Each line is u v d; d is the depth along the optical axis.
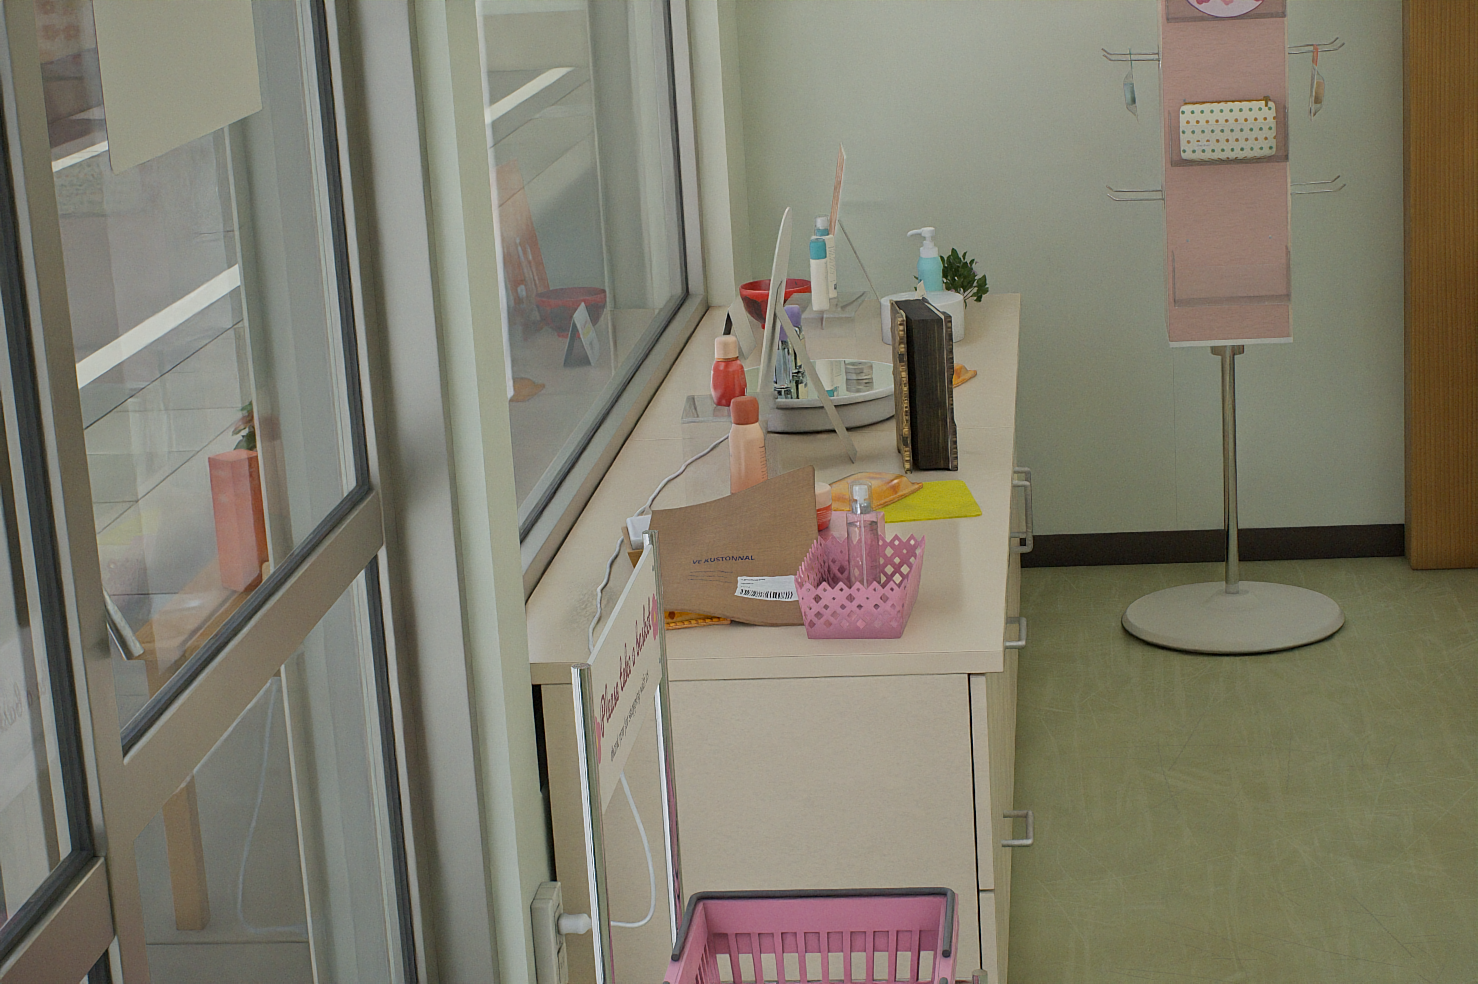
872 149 5.403
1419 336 5.275
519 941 3.050
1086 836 4.162
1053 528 5.552
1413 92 5.165
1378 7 5.241
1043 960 3.740
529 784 3.105
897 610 3.122
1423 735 4.494
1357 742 4.482
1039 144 5.368
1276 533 5.501
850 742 3.116
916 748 3.110
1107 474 5.514
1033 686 4.853
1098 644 5.061
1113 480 5.516
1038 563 5.565
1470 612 5.110
